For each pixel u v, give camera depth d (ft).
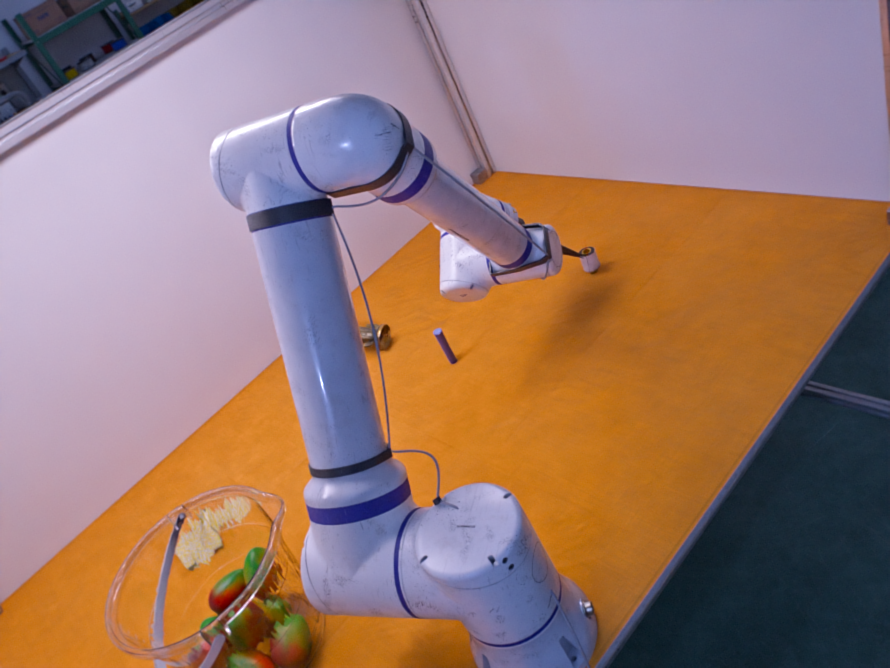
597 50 6.194
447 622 4.210
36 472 5.926
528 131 7.432
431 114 7.643
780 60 5.192
